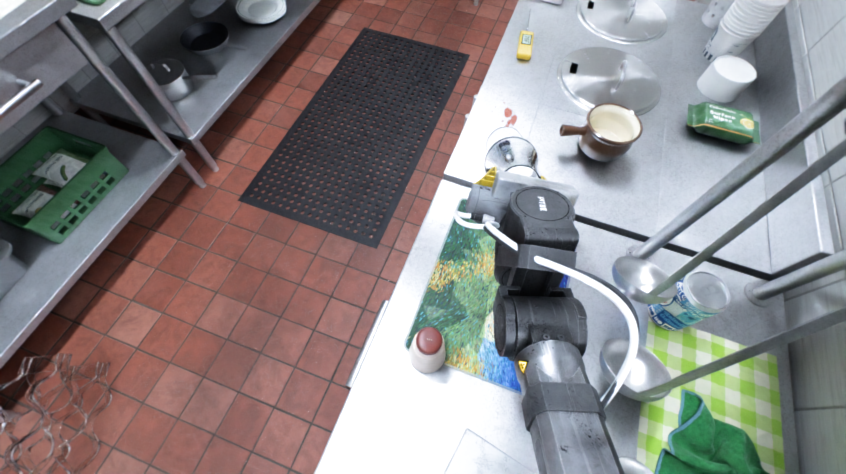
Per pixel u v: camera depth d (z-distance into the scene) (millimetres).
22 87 1061
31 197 1455
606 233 743
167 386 1435
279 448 1349
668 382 397
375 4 2615
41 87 1102
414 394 596
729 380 618
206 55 1944
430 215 751
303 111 2117
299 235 1753
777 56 916
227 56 1945
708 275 586
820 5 877
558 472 229
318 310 1589
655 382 490
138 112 1420
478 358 621
